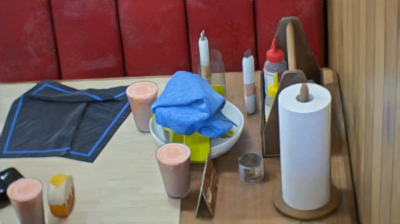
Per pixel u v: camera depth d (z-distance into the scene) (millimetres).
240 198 2302
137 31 3191
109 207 2304
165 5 3143
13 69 3277
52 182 2260
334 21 2839
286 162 2175
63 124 2616
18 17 3185
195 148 2345
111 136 2553
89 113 2654
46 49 3236
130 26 3184
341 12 2522
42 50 3238
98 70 3264
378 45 1645
